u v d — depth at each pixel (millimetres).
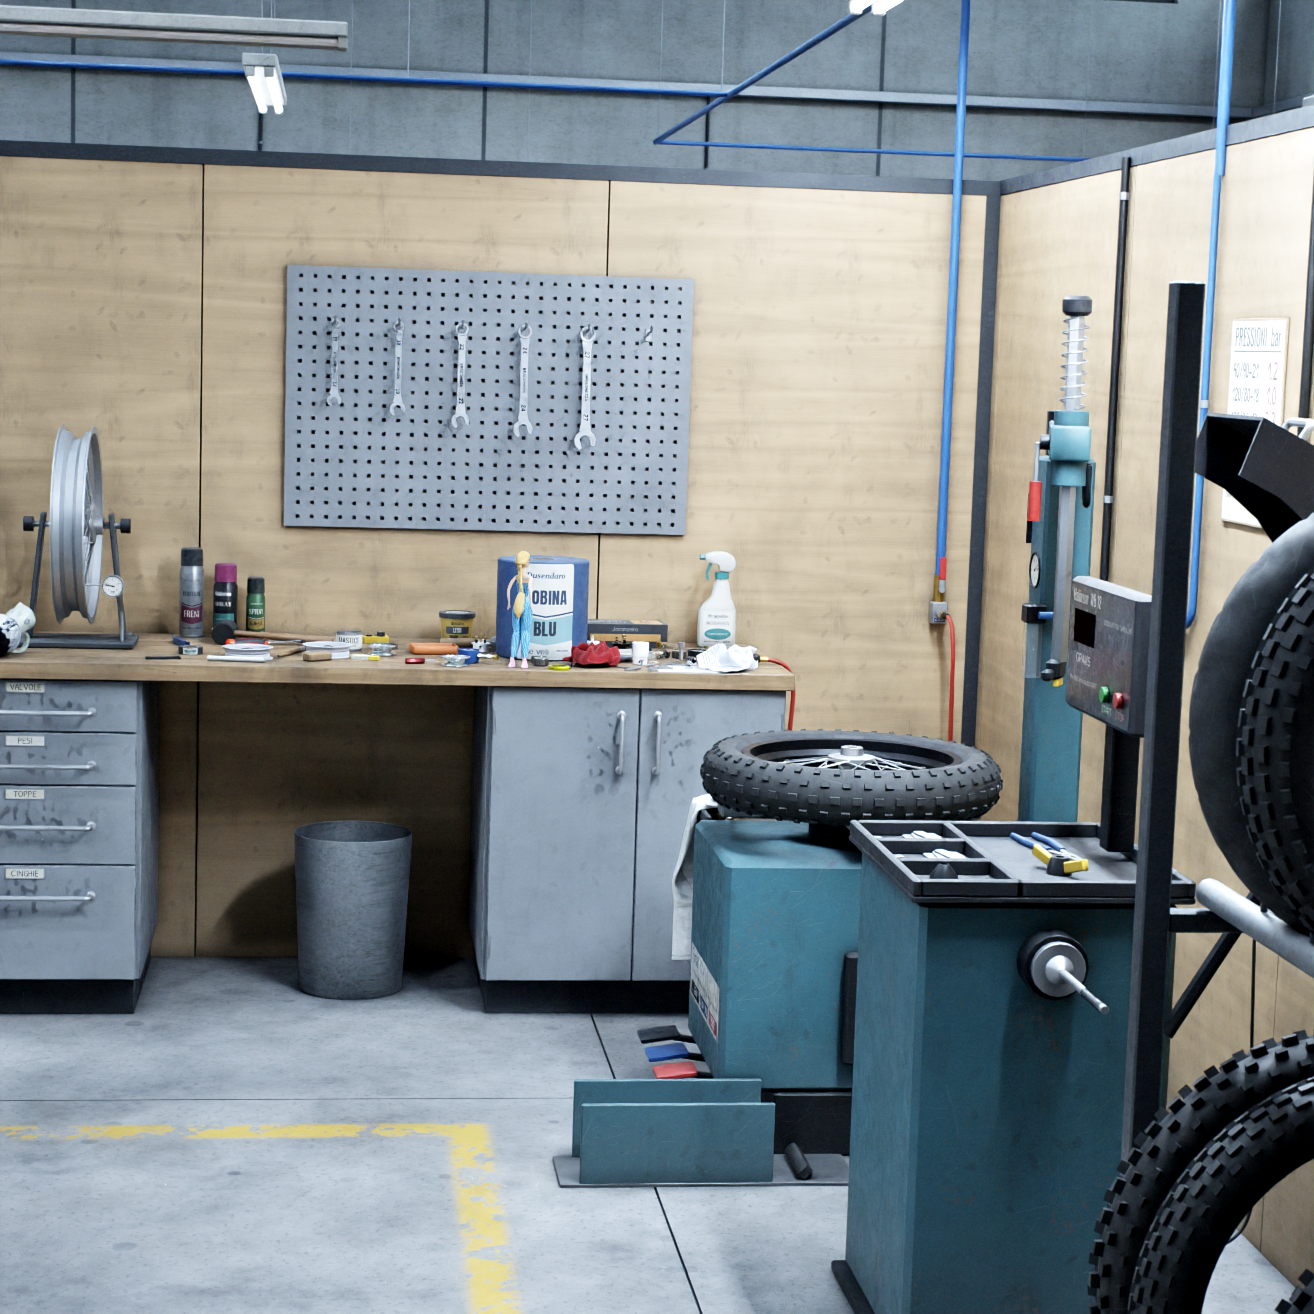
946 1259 4323
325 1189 5214
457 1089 5942
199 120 15815
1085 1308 4364
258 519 7003
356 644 6718
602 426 7069
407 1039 6354
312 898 6698
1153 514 5750
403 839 6730
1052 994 4220
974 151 16418
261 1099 5819
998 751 7059
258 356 6949
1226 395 5290
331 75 11822
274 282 6930
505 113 16033
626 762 6521
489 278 6983
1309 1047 3475
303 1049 6235
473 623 6985
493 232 6985
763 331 7107
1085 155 16508
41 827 6322
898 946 4407
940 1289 4328
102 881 6397
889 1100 4458
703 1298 4681
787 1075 5501
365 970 6710
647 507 7111
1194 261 5503
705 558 7033
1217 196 5321
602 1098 5439
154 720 6816
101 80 15716
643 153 16167
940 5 16278
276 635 6811
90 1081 5913
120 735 6358
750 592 7192
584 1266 4825
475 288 6981
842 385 7152
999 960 4270
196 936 7122
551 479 7086
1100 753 6118
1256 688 3061
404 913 6793
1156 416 5741
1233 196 5269
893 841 4568
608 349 7045
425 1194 5203
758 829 5813
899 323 7150
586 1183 5275
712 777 5583
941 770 5452
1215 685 3203
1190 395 3482
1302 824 3035
